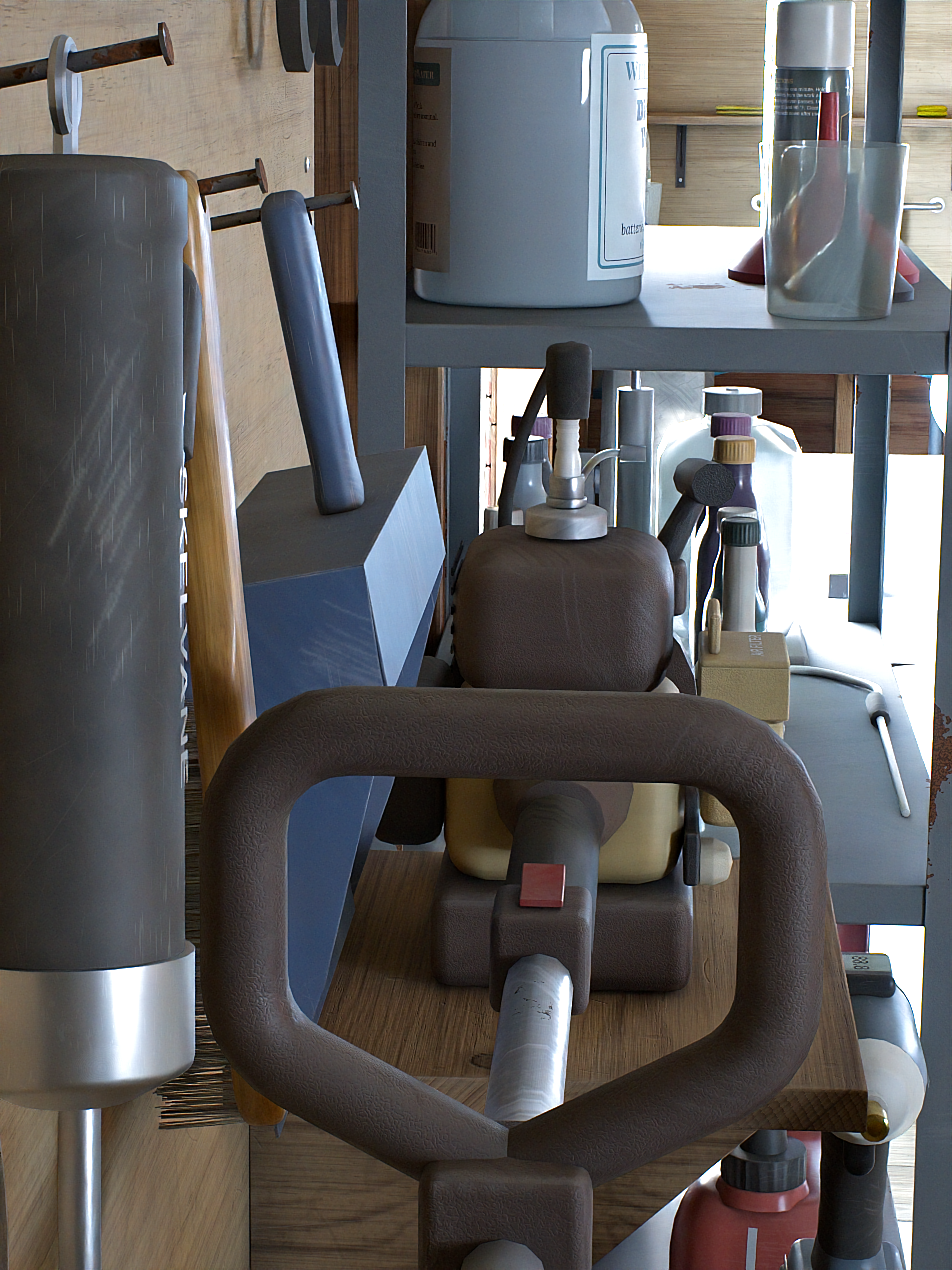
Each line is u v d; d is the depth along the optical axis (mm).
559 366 1370
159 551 709
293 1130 1362
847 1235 1578
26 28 834
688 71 6828
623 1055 1296
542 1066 977
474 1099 1269
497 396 5409
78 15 909
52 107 706
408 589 1070
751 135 6848
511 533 1402
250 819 831
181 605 719
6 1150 840
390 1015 1344
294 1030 848
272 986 845
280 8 1258
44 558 696
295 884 983
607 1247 1365
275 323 1397
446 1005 1358
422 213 2018
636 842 1366
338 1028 1327
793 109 2426
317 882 982
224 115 1218
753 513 2198
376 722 824
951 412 1897
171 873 718
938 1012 1977
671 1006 1359
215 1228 1263
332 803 977
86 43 922
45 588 696
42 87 858
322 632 965
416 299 2055
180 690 721
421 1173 851
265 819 833
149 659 707
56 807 700
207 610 884
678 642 1459
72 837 700
